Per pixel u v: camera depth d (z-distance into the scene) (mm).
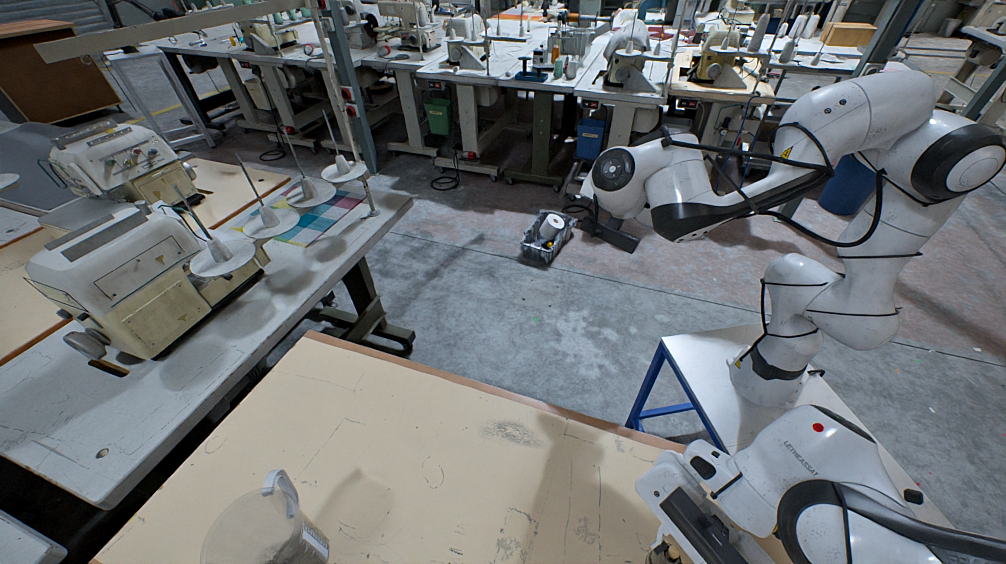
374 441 780
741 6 3800
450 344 1904
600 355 1849
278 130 3376
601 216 2721
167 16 2958
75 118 4187
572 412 823
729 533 516
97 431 800
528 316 2036
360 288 1637
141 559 638
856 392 1695
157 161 1288
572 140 3671
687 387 1060
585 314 2043
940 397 1674
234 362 924
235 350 950
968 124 545
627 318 2020
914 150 577
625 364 1811
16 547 652
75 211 1217
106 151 1176
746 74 2527
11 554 644
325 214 1390
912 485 860
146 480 935
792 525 374
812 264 823
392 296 2152
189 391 867
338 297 2150
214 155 3488
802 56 2789
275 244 1264
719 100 2325
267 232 973
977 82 4874
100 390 871
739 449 921
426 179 3133
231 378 905
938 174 552
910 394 1686
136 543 655
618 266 2325
